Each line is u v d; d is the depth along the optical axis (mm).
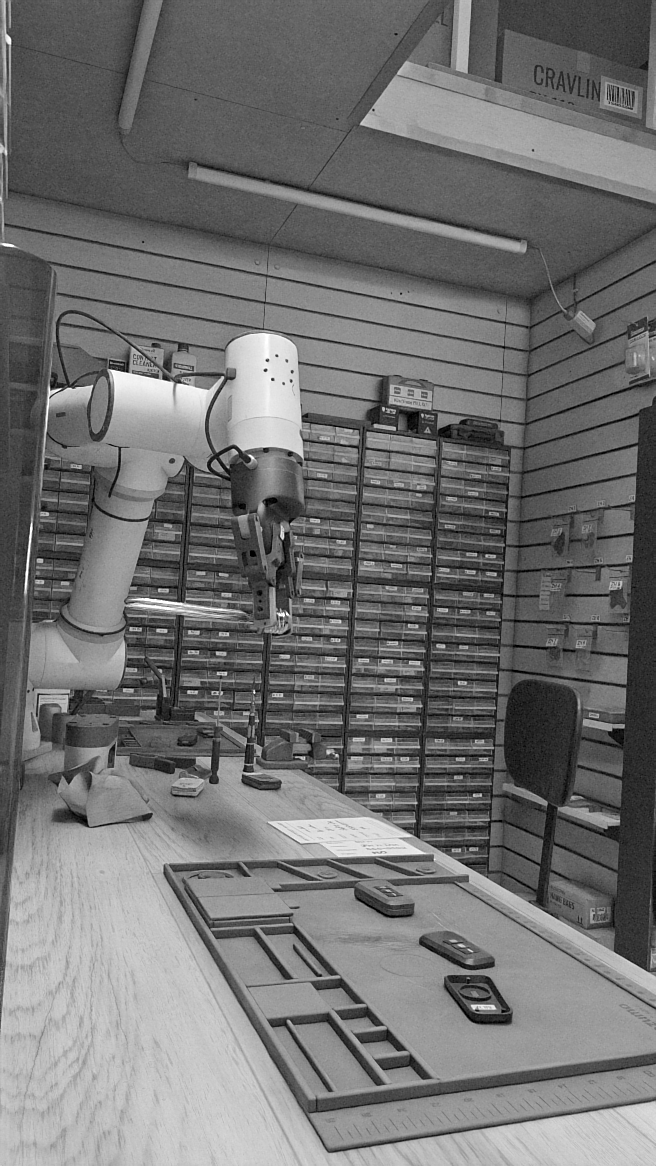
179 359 3034
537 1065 507
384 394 3342
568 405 3327
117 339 3063
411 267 3374
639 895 2577
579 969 678
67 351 2863
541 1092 492
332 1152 430
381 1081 483
